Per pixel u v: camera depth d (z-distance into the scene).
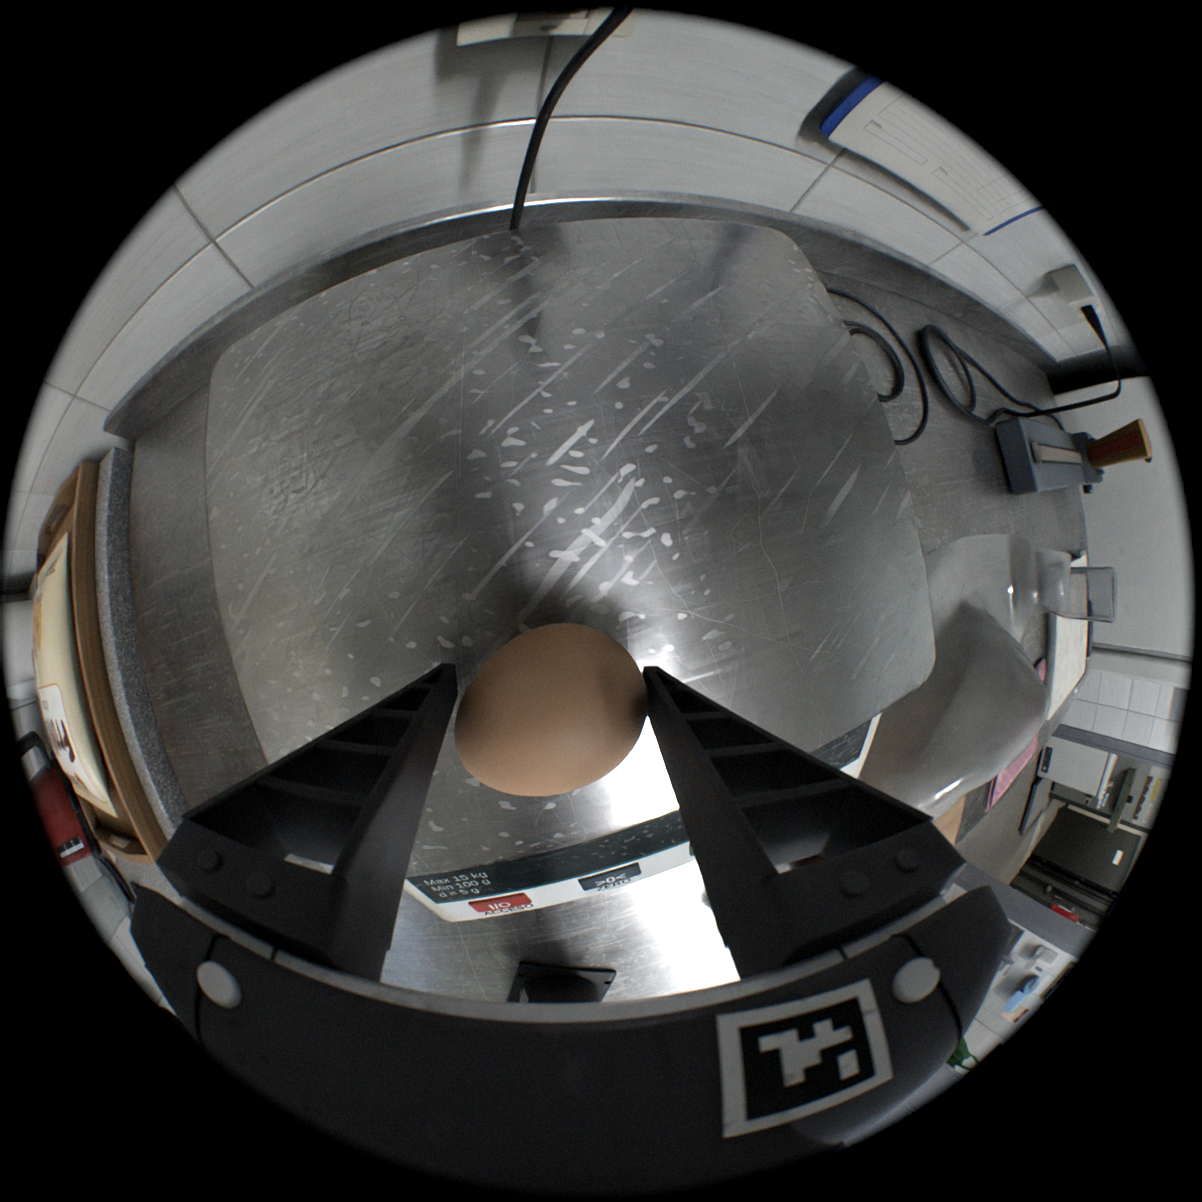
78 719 0.113
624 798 0.138
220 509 0.113
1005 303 0.224
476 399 0.126
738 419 0.138
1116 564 0.288
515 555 0.130
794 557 0.143
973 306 0.240
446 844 0.130
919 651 0.154
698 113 0.101
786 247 0.139
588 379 0.130
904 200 0.135
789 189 0.170
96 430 0.122
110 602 0.167
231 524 0.114
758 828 0.061
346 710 0.124
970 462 0.284
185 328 0.134
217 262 0.101
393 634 0.126
